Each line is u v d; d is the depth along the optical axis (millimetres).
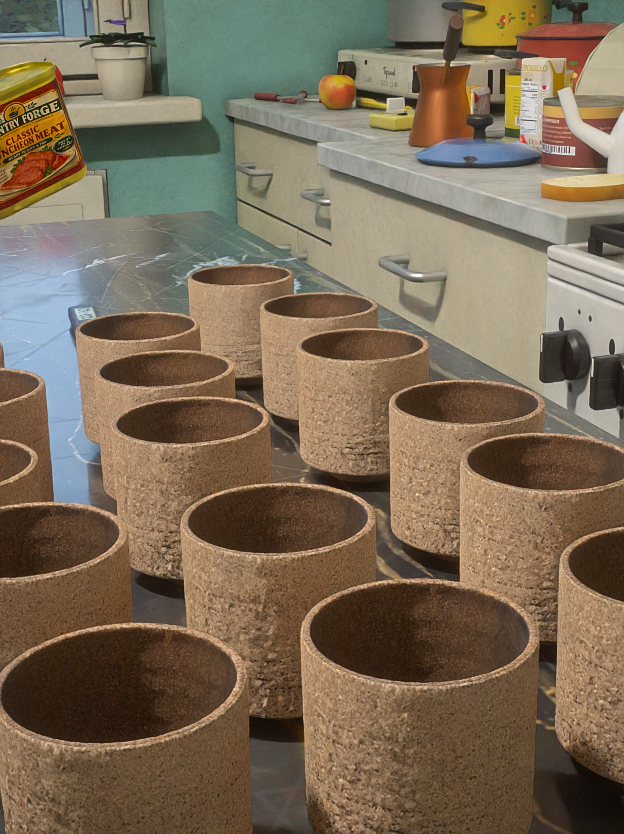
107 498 791
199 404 705
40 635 498
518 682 423
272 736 536
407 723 413
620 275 1027
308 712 443
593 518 567
